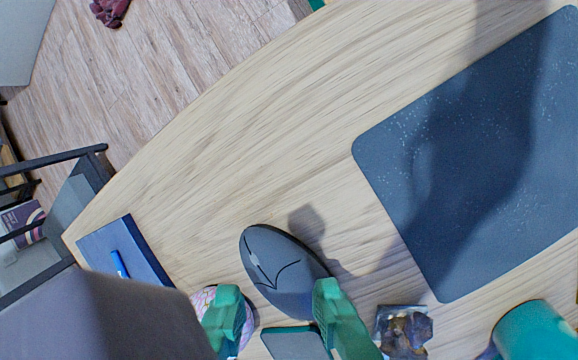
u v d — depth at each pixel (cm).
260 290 18.9
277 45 16.8
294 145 18.6
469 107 15.5
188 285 24.9
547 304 17.5
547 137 14.7
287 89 17.6
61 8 95.0
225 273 23.3
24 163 67.5
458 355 22.0
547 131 14.6
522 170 15.8
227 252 22.4
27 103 117.4
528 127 14.9
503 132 15.4
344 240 20.1
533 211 16.4
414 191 17.7
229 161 19.9
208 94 18.6
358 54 16.2
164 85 97.0
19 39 89.4
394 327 19.7
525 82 14.1
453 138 16.2
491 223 17.3
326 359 23.6
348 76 16.7
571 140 14.3
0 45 81.0
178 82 95.7
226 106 18.7
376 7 15.0
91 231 26.2
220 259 22.8
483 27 14.0
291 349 24.0
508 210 16.8
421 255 19.0
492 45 14.2
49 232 107.7
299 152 18.7
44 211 142.1
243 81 17.9
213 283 24.0
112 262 24.8
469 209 17.3
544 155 15.1
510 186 16.3
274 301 18.5
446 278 19.2
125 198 23.2
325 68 16.8
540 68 13.6
